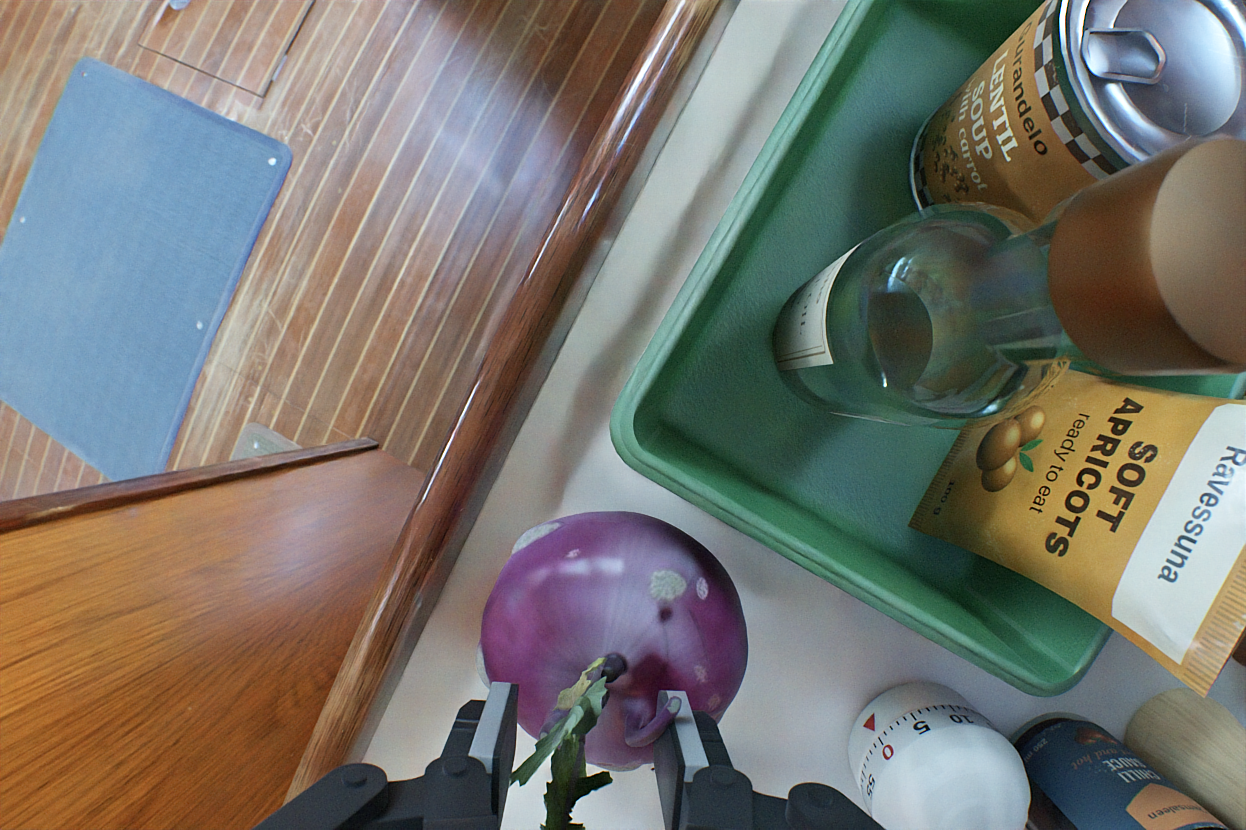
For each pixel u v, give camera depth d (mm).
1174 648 138
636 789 272
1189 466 148
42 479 1279
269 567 629
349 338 1199
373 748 281
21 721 312
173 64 1201
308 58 1177
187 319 1222
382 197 1179
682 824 120
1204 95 137
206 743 382
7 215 1254
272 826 90
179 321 1224
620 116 218
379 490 1000
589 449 265
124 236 1225
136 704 377
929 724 222
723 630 199
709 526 263
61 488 1275
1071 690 255
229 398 1227
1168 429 158
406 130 1169
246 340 1217
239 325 1217
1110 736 228
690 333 210
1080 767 213
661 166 257
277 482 831
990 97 176
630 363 262
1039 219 187
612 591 194
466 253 1173
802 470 255
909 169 244
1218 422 147
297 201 1193
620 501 266
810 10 248
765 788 268
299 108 1183
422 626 270
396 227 1180
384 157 1175
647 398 185
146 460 1247
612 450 265
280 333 1210
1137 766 202
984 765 202
